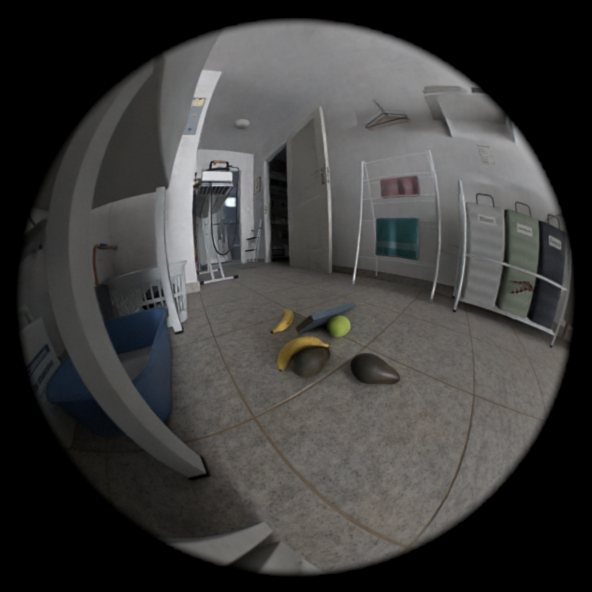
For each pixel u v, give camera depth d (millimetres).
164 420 159
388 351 372
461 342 326
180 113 134
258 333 501
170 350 342
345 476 111
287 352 355
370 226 1195
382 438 157
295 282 1202
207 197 1215
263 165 2278
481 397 130
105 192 148
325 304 738
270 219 2870
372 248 1239
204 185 919
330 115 984
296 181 1641
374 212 1123
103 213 384
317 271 1697
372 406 223
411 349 361
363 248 1311
